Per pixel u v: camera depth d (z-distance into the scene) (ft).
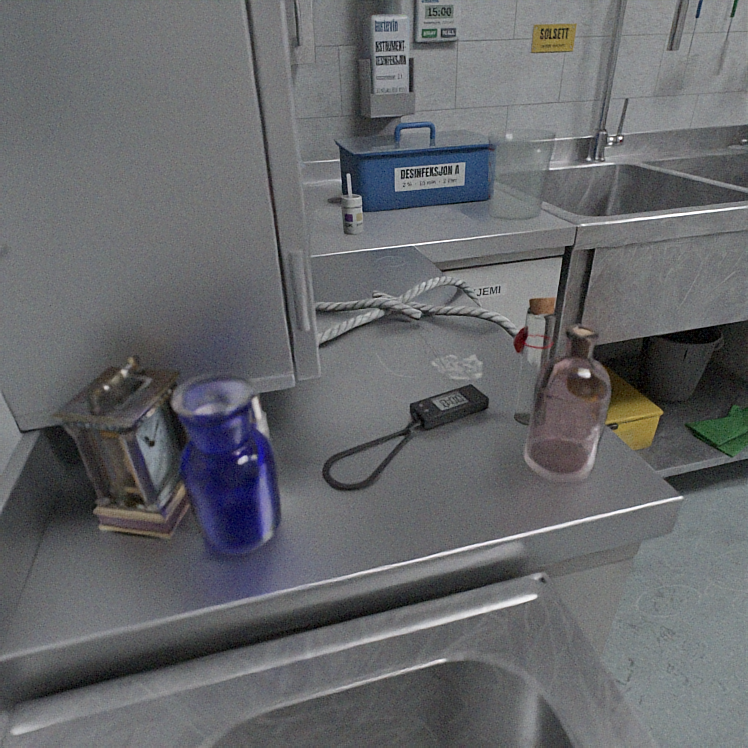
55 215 1.032
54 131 0.965
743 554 4.585
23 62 0.905
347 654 1.012
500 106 4.572
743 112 5.172
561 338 3.581
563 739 0.902
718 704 3.550
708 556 4.582
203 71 0.976
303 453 1.394
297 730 0.980
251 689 0.962
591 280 3.340
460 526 1.159
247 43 0.971
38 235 1.042
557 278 3.325
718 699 3.577
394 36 3.833
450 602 1.094
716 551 4.624
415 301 2.227
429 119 4.481
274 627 1.073
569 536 1.168
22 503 1.109
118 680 0.981
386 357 1.822
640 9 4.458
